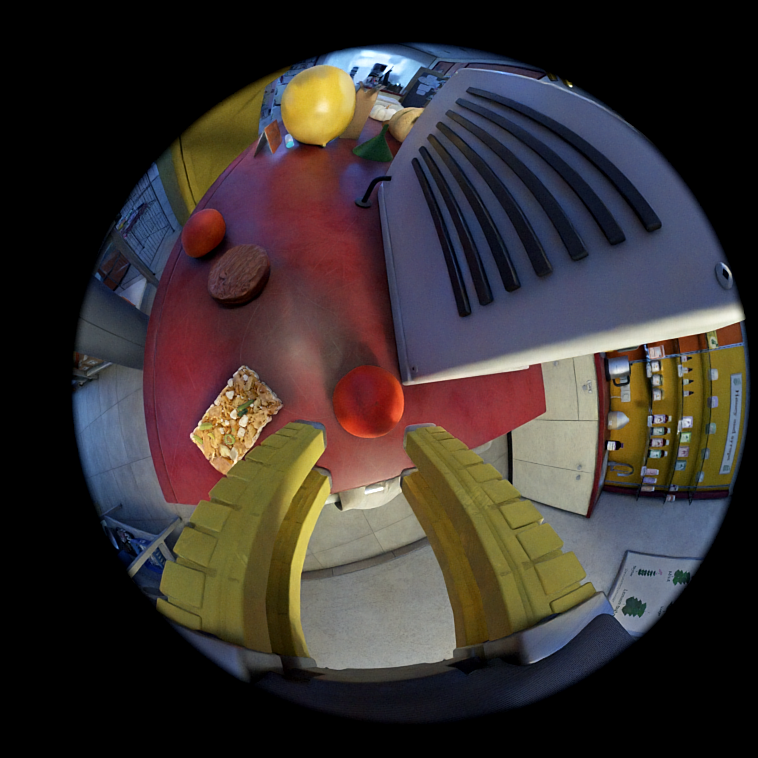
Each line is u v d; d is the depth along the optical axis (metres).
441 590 0.650
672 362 0.434
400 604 0.572
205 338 0.105
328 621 0.402
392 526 1.068
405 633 0.375
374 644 0.298
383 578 0.779
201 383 0.102
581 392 0.917
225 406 0.107
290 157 0.125
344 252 0.171
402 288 0.159
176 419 0.084
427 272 0.122
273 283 0.137
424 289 0.129
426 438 0.091
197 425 0.097
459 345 0.106
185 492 0.076
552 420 1.132
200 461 0.093
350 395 0.123
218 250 0.103
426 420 0.197
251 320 0.128
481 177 0.059
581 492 0.868
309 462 0.073
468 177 0.065
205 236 0.072
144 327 0.124
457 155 0.063
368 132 0.199
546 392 1.165
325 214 0.161
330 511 0.916
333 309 0.164
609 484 0.893
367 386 0.125
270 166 0.112
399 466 0.180
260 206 0.120
